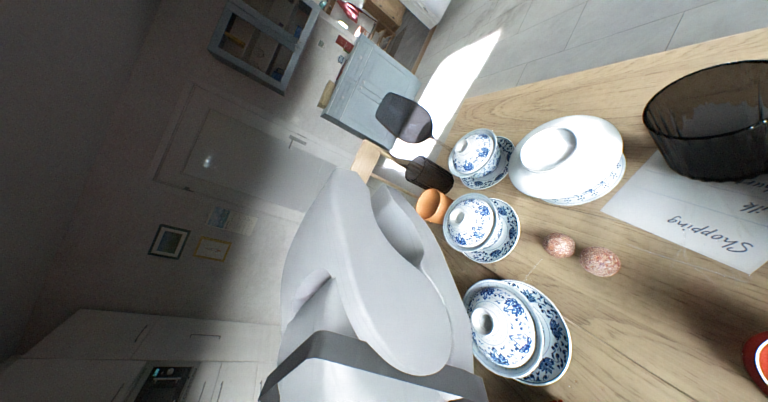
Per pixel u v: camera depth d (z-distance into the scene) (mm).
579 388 229
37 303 1931
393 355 70
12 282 1633
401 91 2464
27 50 1153
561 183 242
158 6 1837
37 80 1250
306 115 2462
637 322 213
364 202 122
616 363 215
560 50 1205
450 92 1979
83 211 1923
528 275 305
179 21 1909
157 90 1946
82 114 1598
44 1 1135
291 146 2484
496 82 1531
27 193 1463
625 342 215
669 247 214
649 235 227
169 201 2144
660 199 230
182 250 2255
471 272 379
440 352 80
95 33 1445
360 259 89
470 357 87
